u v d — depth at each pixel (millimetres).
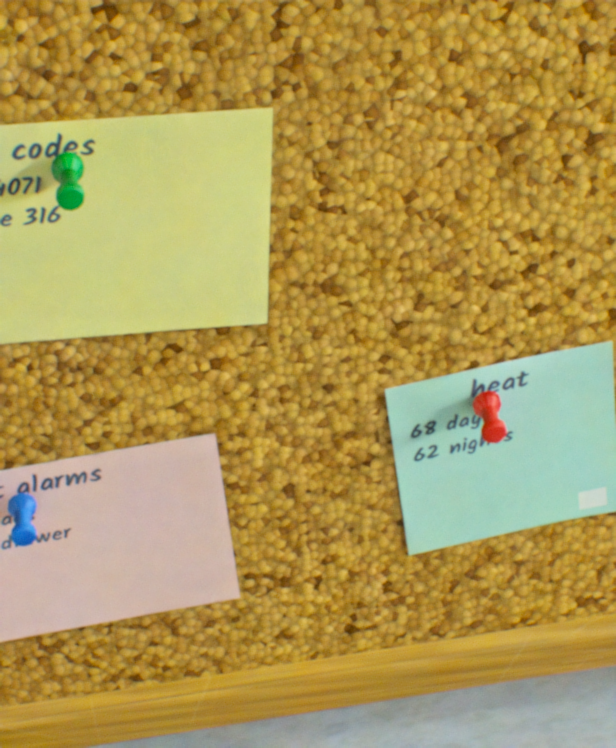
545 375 707
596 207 664
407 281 672
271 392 694
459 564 763
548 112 637
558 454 733
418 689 794
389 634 782
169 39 599
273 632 771
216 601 753
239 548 739
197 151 625
